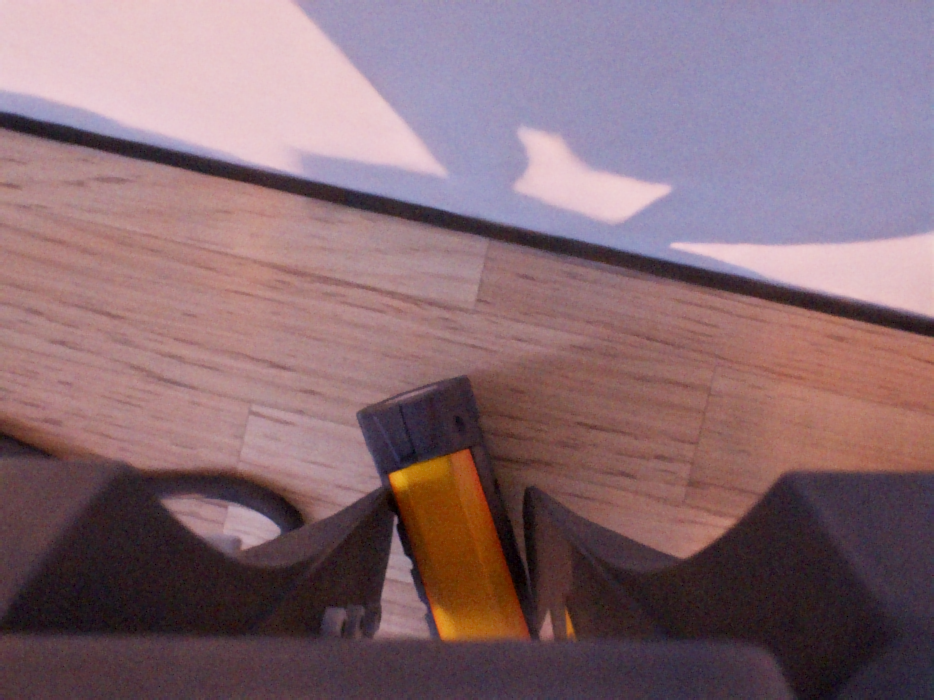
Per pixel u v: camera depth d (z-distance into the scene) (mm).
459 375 152
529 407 152
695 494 151
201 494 148
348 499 153
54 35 91
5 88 134
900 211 84
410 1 58
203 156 161
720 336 150
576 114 76
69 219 154
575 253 179
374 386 153
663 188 98
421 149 107
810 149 70
